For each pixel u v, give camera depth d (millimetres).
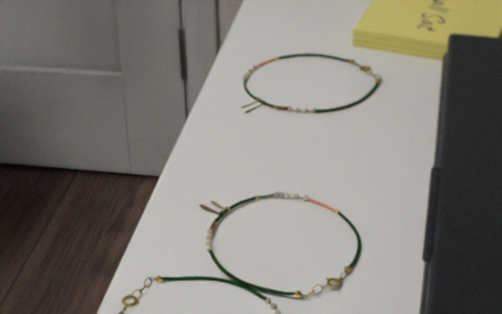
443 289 364
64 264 1649
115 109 1756
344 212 444
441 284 367
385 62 550
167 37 1652
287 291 404
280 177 466
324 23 590
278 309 396
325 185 460
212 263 420
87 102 1759
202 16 1599
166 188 463
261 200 453
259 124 503
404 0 589
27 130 1821
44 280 1619
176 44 1656
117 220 1737
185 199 455
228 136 495
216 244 429
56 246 1687
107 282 1610
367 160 475
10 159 1868
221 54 563
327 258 420
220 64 554
